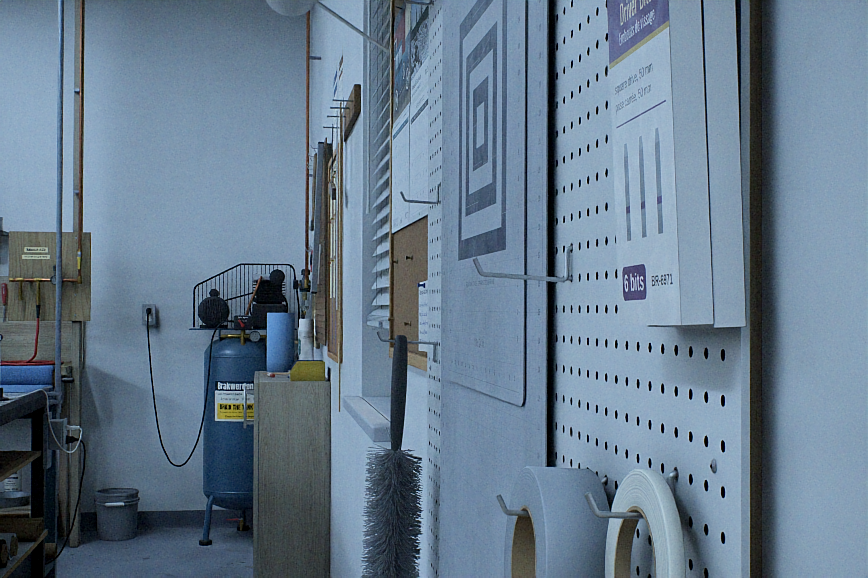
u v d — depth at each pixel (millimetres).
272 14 6603
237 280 6553
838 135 594
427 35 1962
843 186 588
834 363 596
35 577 4403
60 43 4455
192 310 6516
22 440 6378
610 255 891
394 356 1739
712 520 688
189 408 6506
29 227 6400
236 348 6074
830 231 601
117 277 6462
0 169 6383
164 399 6488
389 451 1754
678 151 639
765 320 678
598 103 925
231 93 6564
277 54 6603
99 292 6447
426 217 1976
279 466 4690
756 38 684
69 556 5766
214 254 6538
